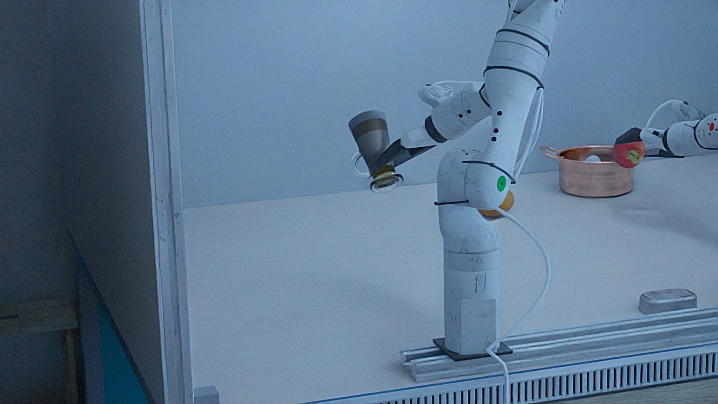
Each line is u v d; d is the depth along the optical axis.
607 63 3.778
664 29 3.807
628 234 3.186
